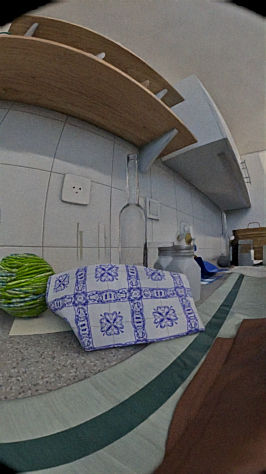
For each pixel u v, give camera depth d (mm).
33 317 143
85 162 385
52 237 322
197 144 524
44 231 307
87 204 386
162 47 381
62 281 136
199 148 535
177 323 116
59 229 336
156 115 366
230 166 620
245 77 469
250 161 1228
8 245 242
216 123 445
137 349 108
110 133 449
